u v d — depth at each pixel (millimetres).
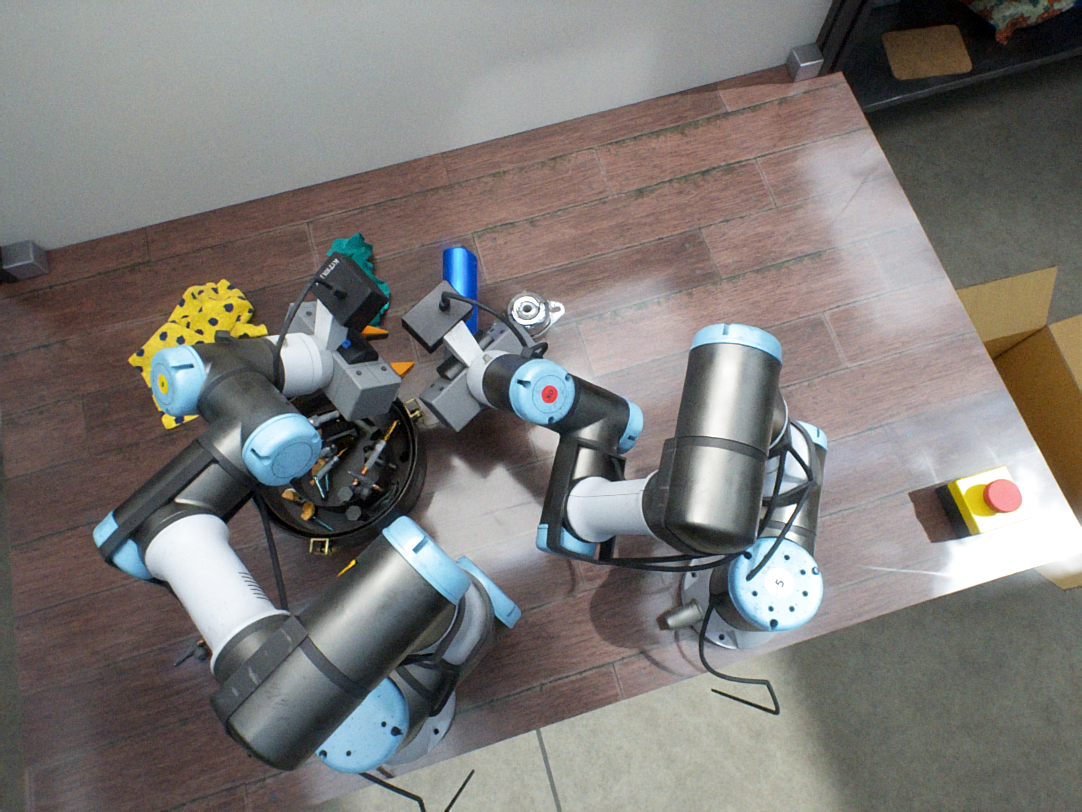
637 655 889
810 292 1041
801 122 1130
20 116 844
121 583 916
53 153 905
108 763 854
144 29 790
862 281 1046
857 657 1691
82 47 789
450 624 571
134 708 872
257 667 484
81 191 975
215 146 970
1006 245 2024
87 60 804
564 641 894
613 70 1060
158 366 646
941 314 1030
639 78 1092
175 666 886
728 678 845
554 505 724
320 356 736
